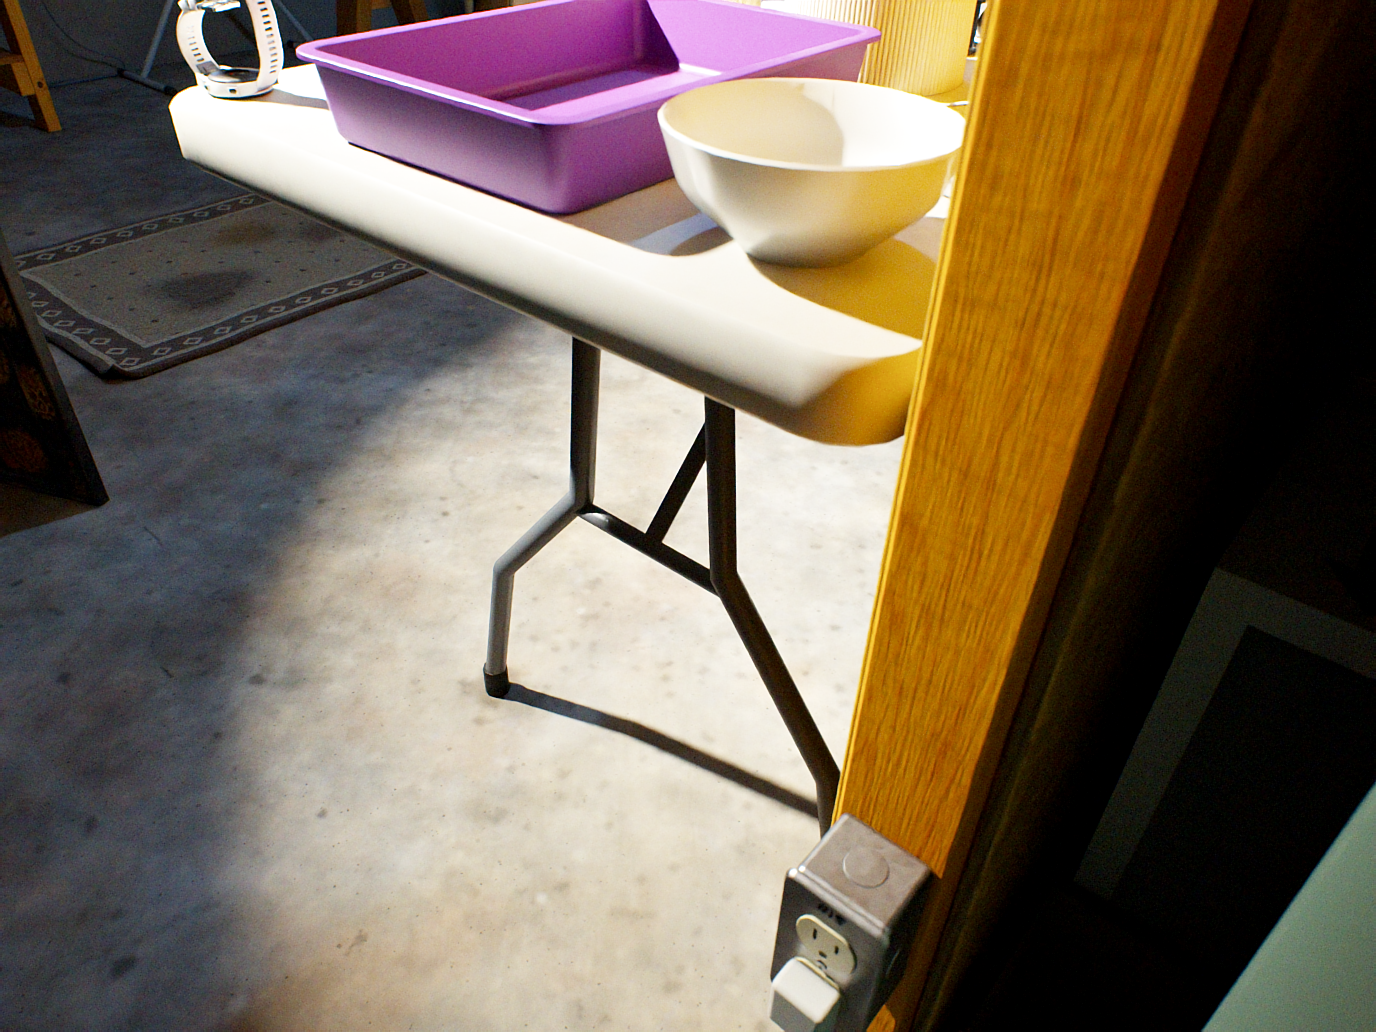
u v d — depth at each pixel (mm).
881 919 460
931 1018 589
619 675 1274
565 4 739
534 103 703
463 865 1049
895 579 417
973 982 684
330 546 1465
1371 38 365
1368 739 484
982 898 524
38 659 1267
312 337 1988
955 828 463
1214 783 556
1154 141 277
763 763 1168
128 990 933
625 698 1243
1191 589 748
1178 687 537
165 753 1154
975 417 355
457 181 577
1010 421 347
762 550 1487
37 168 2734
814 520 1550
